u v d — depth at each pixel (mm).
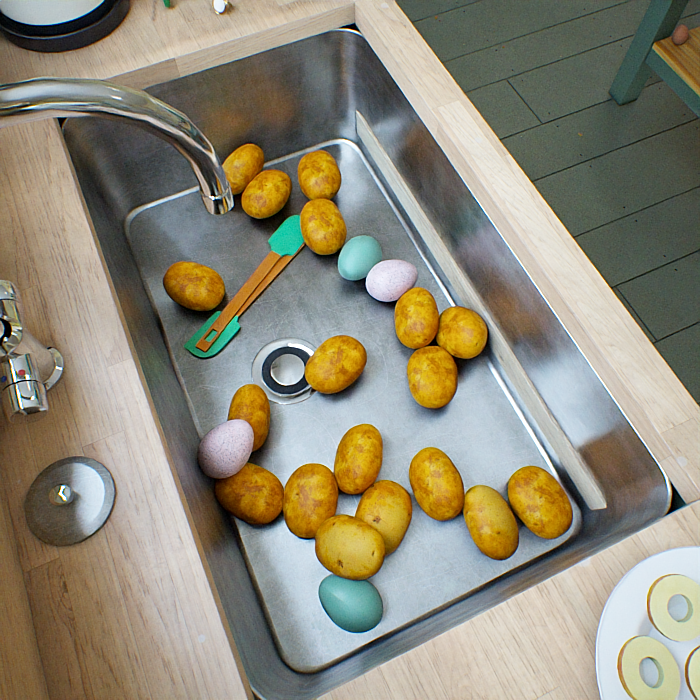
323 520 719
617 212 1813
